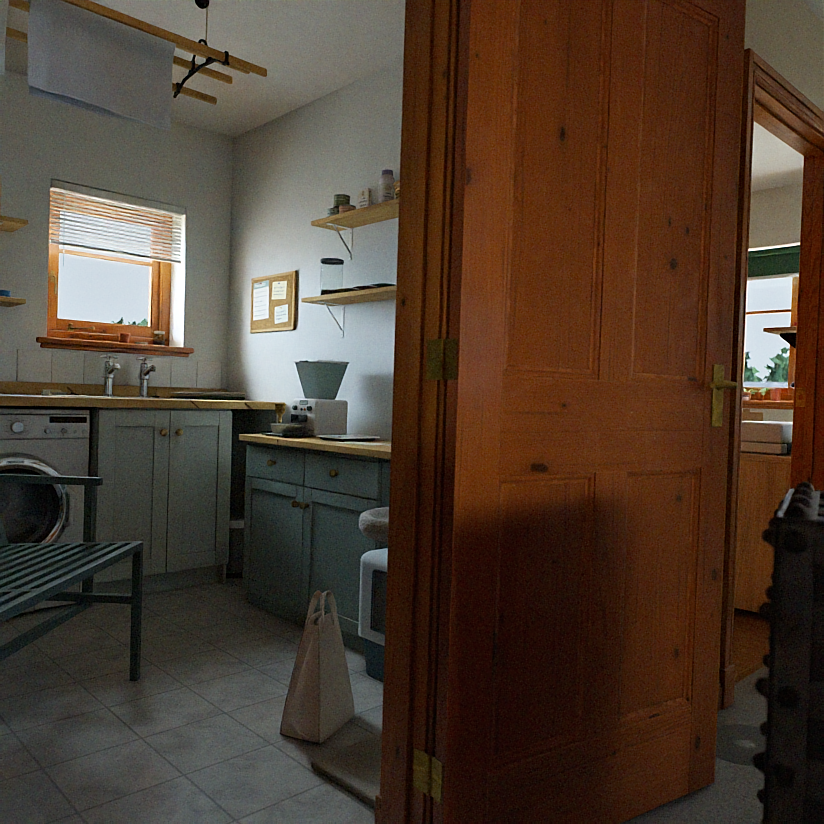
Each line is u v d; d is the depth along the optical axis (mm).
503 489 1418
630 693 1646
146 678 2375
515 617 1446
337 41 2988
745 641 2950
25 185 3436
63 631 2803
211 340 4121
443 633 1358
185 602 3239
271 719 2106
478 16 1331
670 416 1673
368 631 2414
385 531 1699
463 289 1333
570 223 1494
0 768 1789
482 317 1359
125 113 2323
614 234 1550
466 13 1332
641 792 1660
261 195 3940
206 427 3459
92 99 2254
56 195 3690
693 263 1720
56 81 2179
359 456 2645
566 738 1532
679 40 1665
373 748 1907
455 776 1360
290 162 3740
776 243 4751
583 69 1500
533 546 1467
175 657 2569
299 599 2910
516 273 1418
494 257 1371
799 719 977
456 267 1344
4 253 3385
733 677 2315
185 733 2003
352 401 3348
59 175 3538
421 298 1396
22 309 3446
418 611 1407
